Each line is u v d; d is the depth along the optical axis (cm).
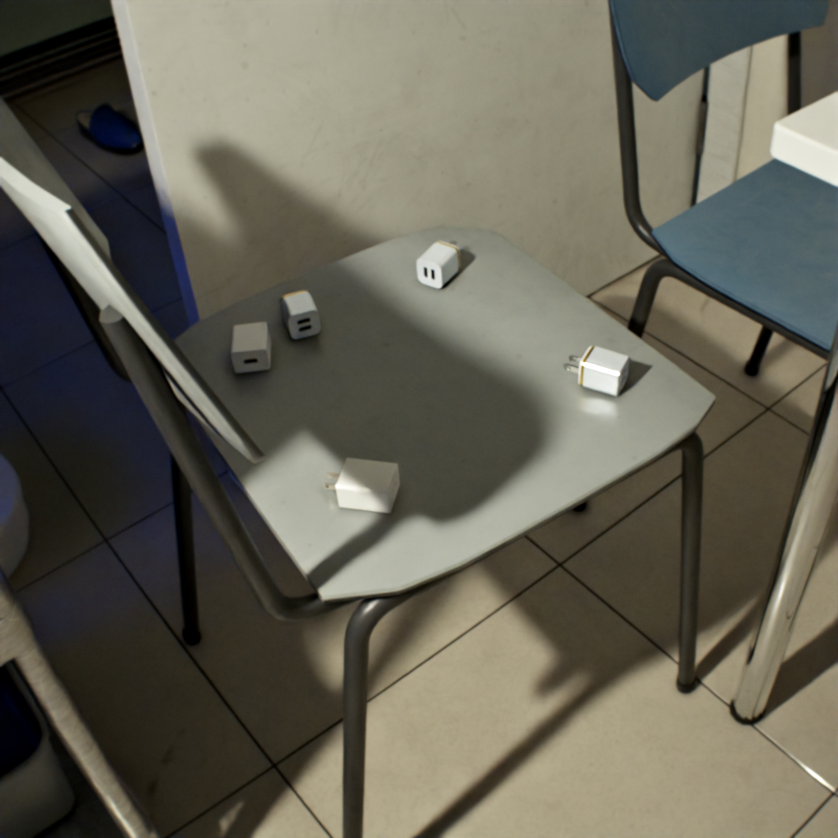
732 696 114.5
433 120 130.1
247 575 67.5
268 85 111.4
